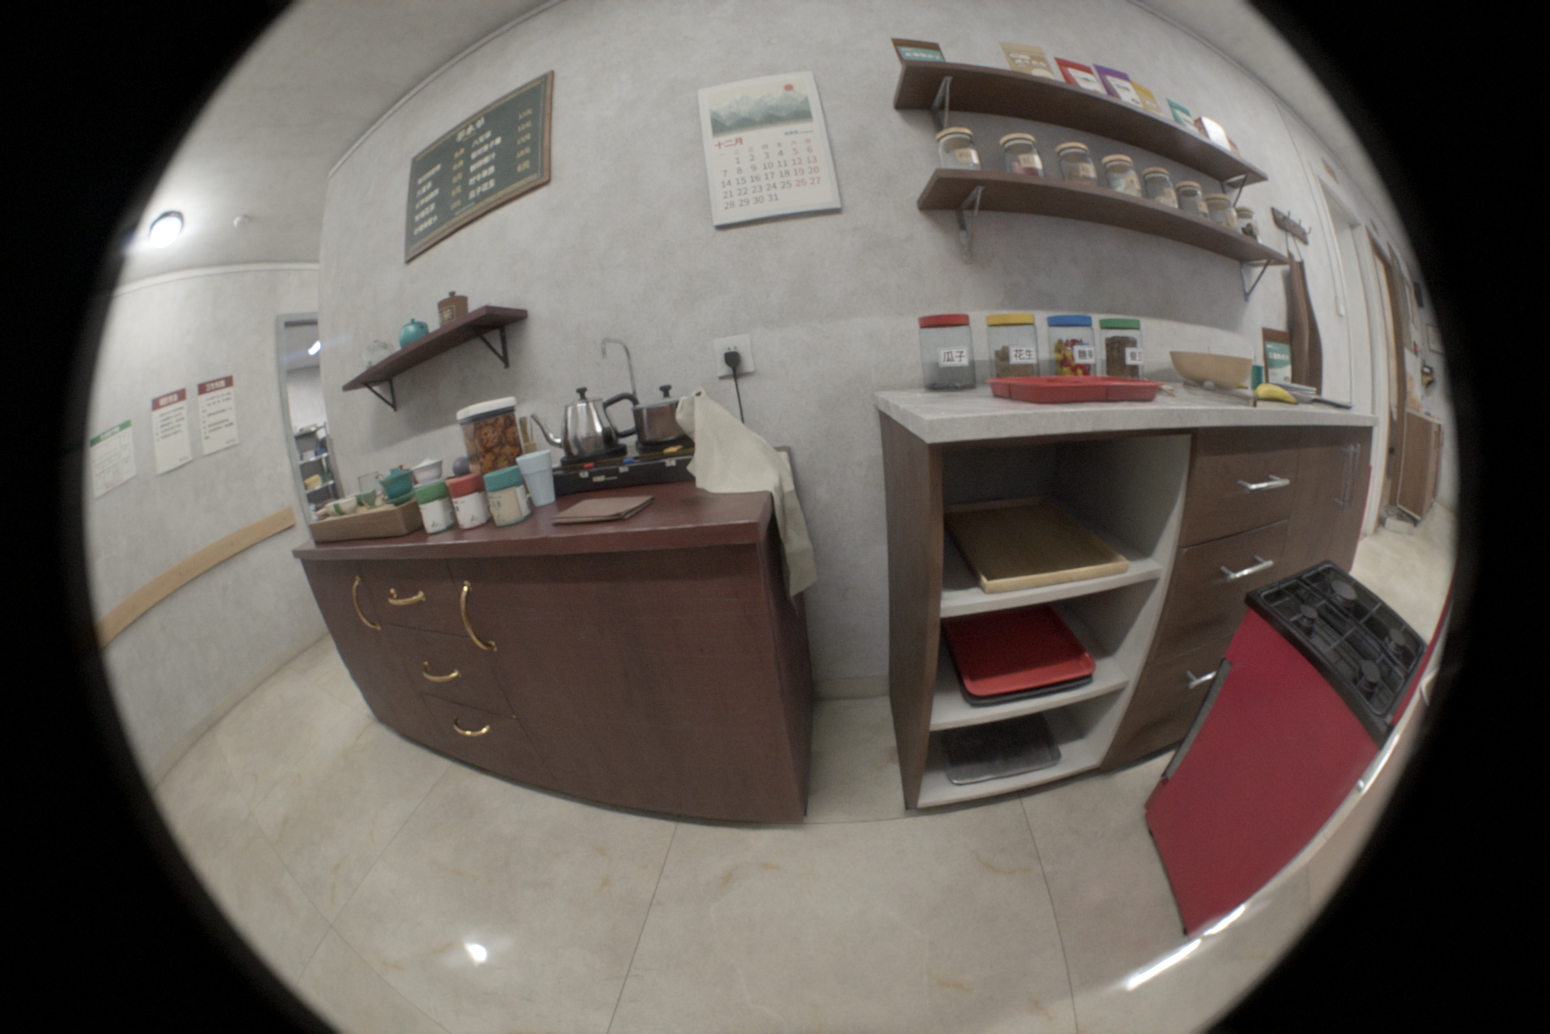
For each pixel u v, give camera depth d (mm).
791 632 785
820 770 927
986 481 939
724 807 722
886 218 800
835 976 405
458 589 637
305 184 725
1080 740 706
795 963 443
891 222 801
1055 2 427
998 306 825
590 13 623
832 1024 302
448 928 386
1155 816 448
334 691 1129
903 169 755
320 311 1009
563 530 564
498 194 835
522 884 575
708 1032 293
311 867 308
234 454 1001
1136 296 746
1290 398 382
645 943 484
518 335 970
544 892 568
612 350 959
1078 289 776
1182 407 389
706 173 806
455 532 637
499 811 777
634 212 850
